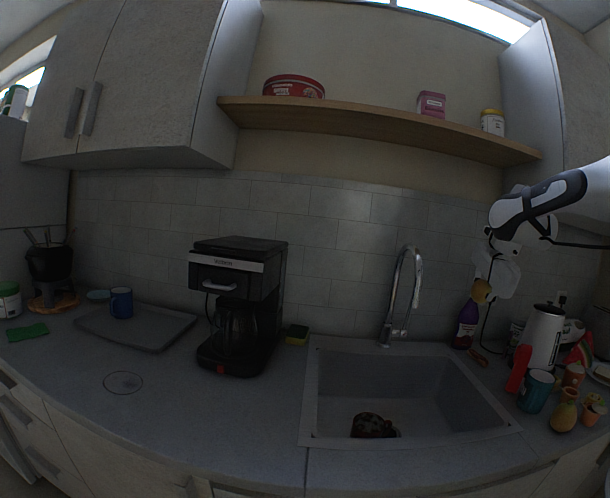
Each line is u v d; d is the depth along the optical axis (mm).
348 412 693
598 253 812
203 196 839
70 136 499
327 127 744
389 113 592
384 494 285
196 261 534
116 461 340
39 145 511
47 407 337
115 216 856
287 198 833
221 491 331
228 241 616
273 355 693
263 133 818
